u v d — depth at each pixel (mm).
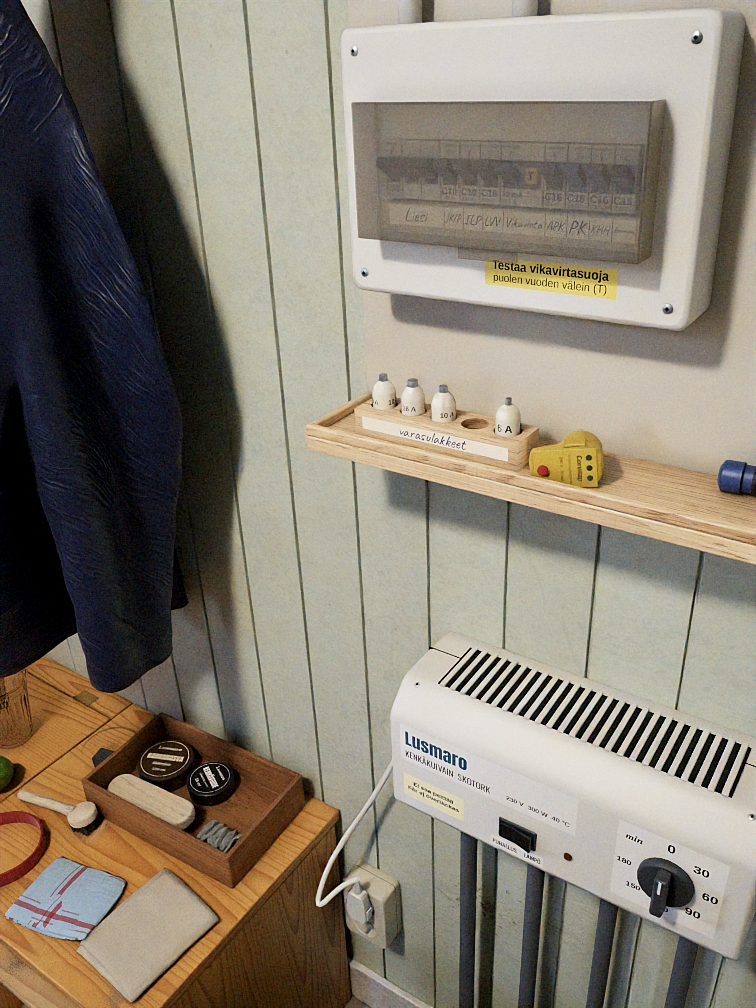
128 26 883
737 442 686
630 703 858
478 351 788
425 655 942
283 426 998
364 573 1022
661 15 542
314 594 1091
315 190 837
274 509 1067
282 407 987
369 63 670
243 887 1143
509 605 915
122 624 1000
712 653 798
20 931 1094
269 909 1157
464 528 906
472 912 1101
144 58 889
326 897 1212
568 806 810
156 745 1339
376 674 1087
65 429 881
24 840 1225
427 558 956
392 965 1366
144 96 911
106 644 985
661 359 693
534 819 845
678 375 691
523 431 736
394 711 903
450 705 879
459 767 876
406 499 936
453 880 1176
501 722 850
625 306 635
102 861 1189
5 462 947
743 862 721
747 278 631
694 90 549
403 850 1214
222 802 1269
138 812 1187
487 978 1229
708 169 568
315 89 790
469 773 871
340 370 914
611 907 942
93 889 1135
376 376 867
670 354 688
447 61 634
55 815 1265
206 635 1272
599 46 570
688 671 821
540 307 674
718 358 667
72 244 856
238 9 801
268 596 1147
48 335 850
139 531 1016
